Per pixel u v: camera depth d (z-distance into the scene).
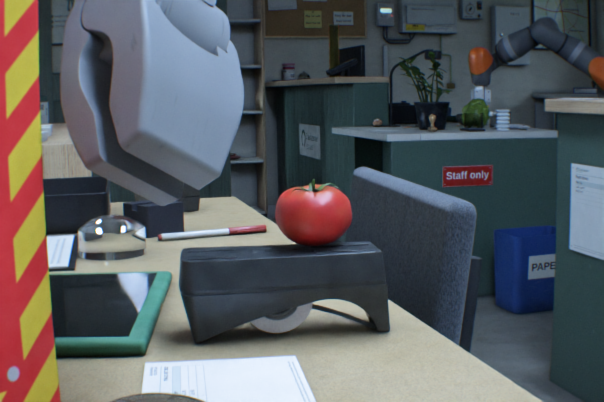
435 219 0.862
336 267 0.637
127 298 0.730
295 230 0.641
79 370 0.572
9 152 0.439
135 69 0.426
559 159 2.543
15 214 0.445
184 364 0.583
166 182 0.468
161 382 0.545
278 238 1.095
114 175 0.444
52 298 0.730
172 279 0.862
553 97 6.375
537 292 3.483
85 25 0.468
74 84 0.452
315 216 0.634
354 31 6.270
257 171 6.191
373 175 1.121
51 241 1.072
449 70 6.505
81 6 0.480
